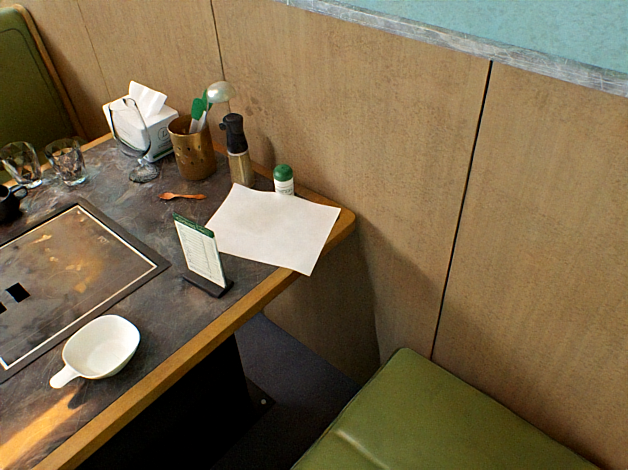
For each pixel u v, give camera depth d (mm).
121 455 1251
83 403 843
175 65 1376
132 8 1367
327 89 1037
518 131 803
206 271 1005
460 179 932
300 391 1670
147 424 1277
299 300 1636
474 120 846
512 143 821
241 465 1499
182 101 1454
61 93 2000
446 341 1227
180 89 1426
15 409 840
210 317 966
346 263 1336
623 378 927
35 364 903
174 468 1469
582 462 1056
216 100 1123
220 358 1404
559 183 804
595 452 1084
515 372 1118
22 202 1253
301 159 1224
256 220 1168
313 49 1003
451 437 1097
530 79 745
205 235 920
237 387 1547
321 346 1711
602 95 691
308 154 1195
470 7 768
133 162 1364
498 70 771
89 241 1140
